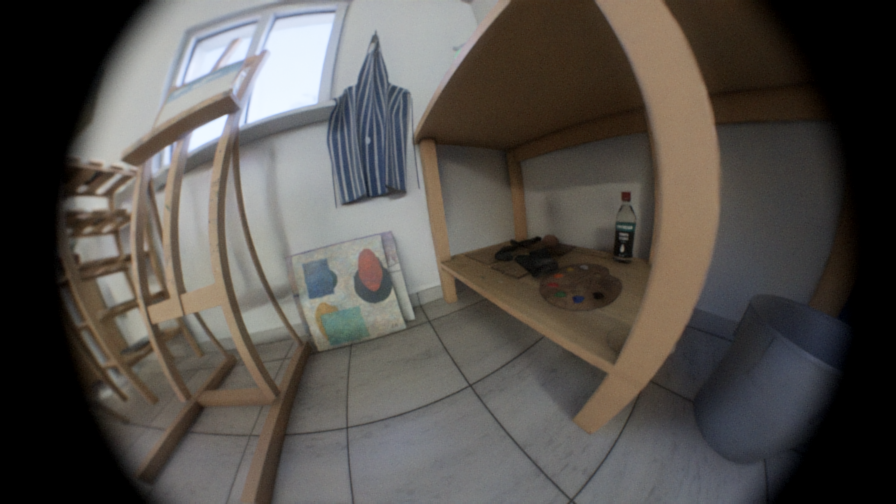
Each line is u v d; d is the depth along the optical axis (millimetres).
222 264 146
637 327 109
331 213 532
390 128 531
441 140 618
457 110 397
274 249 423
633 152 329
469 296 809
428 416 260
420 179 679
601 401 138
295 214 454
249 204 328
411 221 697
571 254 569
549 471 104
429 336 553
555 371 327
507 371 368
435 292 803
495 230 920
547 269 419
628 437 94
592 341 185
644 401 137
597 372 273
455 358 442
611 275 344
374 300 569
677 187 60
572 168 583
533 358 390
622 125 296
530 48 150
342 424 204
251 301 369
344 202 520
